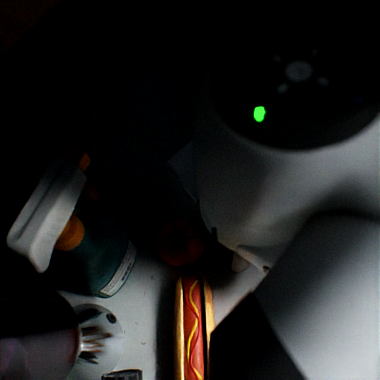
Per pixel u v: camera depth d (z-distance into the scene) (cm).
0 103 166.6
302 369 14.3
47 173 28.7
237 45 16.1
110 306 46.8
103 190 52.5
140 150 54.5
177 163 35.6
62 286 48.0
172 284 47.3
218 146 15.8
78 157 29.3
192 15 63.4
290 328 15.3
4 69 173.4
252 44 15.6
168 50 60.9
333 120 13.4
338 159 13.8
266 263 26.4
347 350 14.2
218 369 16.2
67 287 47.9
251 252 26.4
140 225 50.4
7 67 173.7
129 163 53.9
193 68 59.4
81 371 39.6
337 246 16.6
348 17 61.5
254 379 14.6
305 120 13.6
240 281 47.0
